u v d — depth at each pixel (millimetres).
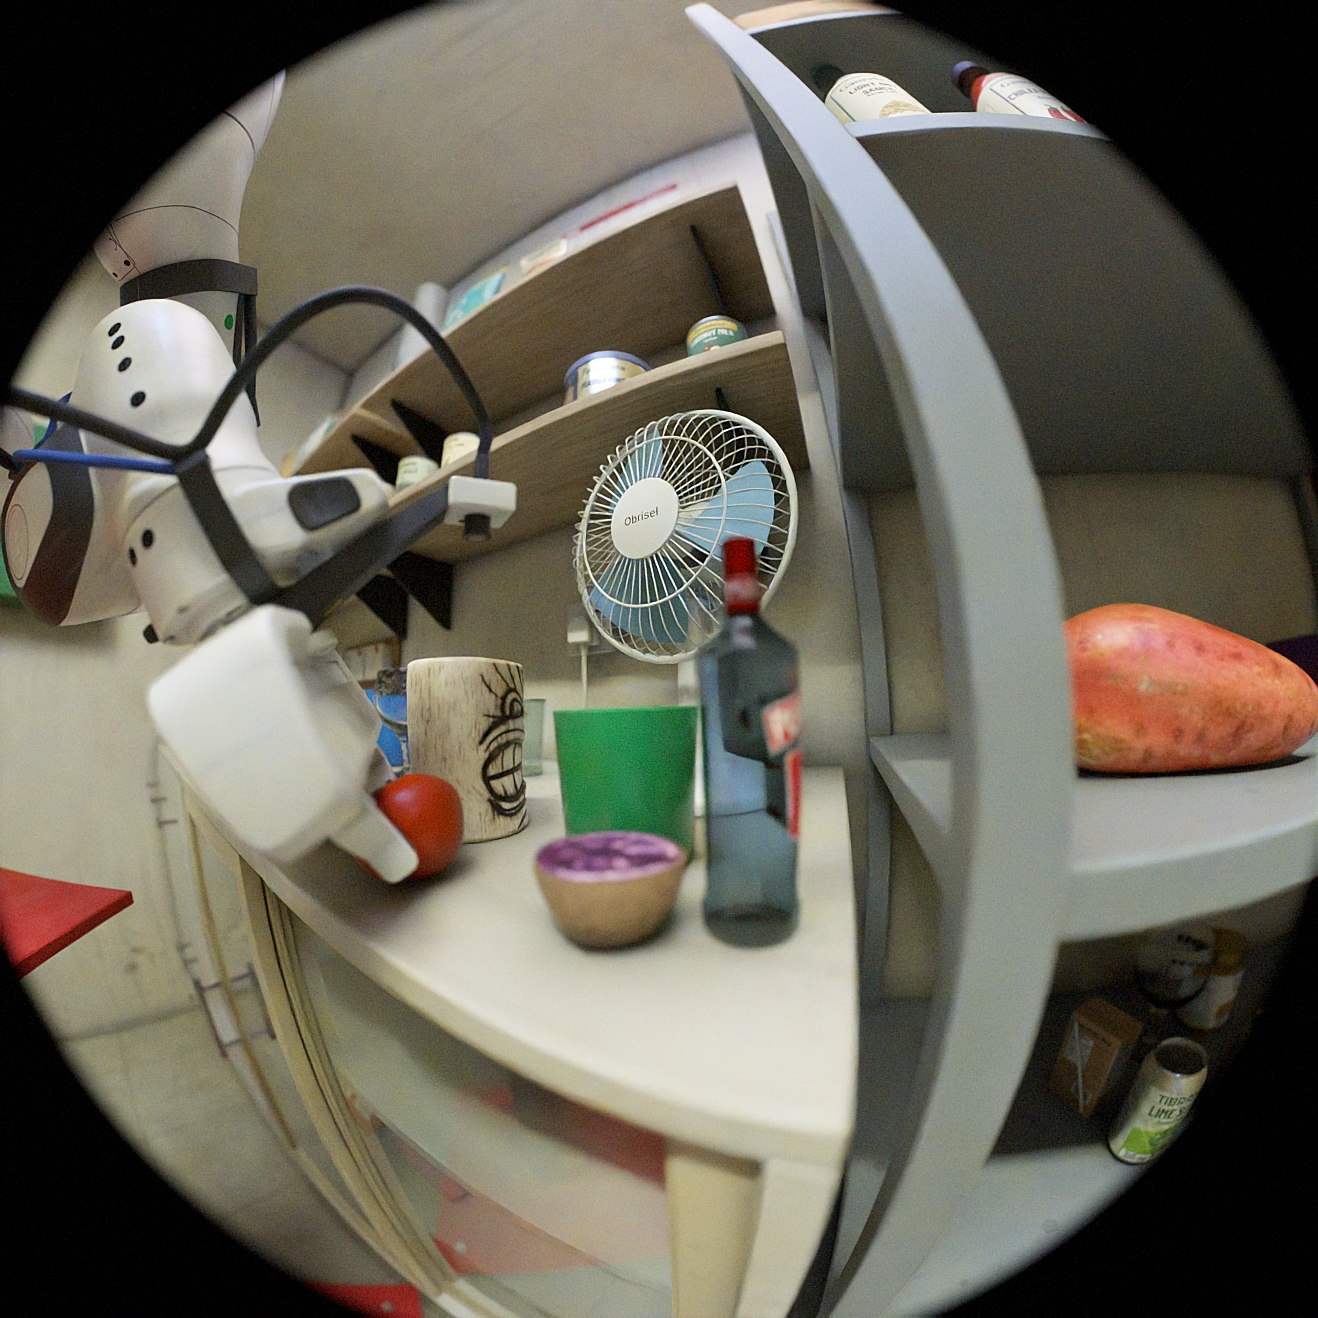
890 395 309
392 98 386
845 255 127
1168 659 113
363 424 754
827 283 206
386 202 686
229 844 244
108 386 74
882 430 363
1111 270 118
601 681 673
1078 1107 168
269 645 96
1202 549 287
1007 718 89
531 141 609
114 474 89
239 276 139
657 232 422
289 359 1083
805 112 113
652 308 563
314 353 1171
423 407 744
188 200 68
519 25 278
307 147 422
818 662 529
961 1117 76
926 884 445
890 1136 233
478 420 203
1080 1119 157
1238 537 251
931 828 147
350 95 331
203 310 131
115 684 667
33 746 425
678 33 332
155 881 690
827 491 532
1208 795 83
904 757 293
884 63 132
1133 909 66
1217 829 60
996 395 90
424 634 896
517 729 294
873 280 106
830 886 175
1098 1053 177
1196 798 85
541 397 771
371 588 841
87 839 532
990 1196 132
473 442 564
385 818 154
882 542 497
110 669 655
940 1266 89
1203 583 288
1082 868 76
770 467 539
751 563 153
